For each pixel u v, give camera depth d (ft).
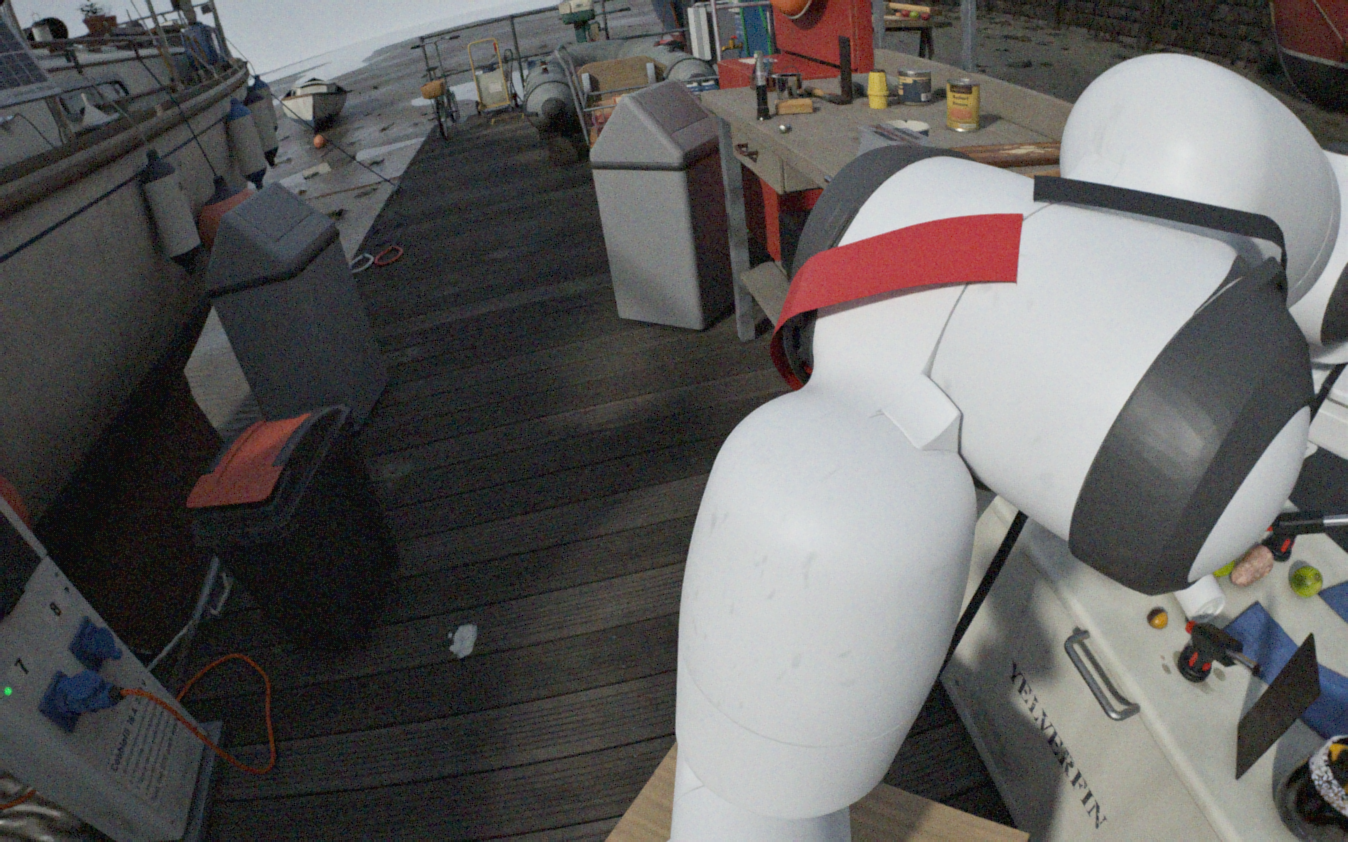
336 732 4.470
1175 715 2.106
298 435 4.483
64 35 10.125
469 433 7.243
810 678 0.733
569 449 6.791
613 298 9.346
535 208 13.110
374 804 3.999
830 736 0.791
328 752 4.323
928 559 0.671
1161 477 0.531
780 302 6.843
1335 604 2.255
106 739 3.253
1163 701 2.164
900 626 0.697
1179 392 0.520
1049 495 0.654
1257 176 0.614
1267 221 0.577
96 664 3.334
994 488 0.756
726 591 0.751
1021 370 0.637
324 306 6.846
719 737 0.884
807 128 4.833
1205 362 0.512
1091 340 0.586
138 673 3.739
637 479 6.322
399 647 5.056
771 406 0.791
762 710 0.790
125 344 6.633
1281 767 1.836
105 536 7.975
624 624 5.063
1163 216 0.619
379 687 4.764
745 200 9.111
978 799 3.624
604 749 4.281
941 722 4.083
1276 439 0.496
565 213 12.586
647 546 5.647
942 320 0.711
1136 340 0.560
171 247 7.085
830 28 7.020
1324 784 1.513
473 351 8.671
